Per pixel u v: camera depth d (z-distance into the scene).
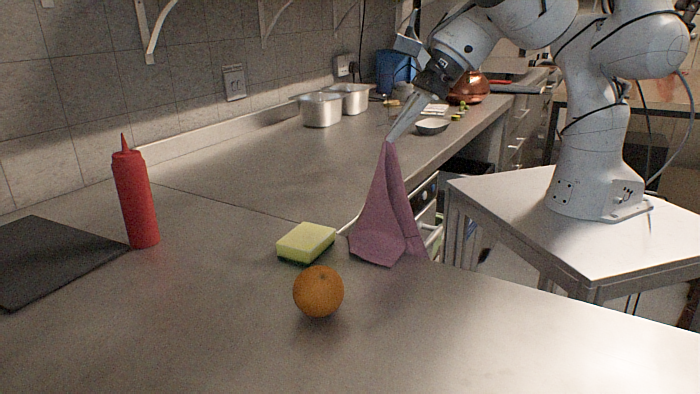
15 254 0.763
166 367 0.530
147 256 0.768
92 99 1.049
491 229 0.962
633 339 0.558
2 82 0.890
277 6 1.526
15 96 0.913
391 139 0.718
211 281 0.694
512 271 2.304
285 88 1.646
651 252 0.785
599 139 0.854
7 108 0.905
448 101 1.855
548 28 0.572
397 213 0.762
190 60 1.264
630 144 2.622
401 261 0.737
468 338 0.566
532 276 2.258
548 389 0.489
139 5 1.100
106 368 0.531
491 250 2.501
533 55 2.393
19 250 0.776
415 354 0.542
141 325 0.601
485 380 0.503
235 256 0.762
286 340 0.569
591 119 0.848
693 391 0.483
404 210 0.744
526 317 0.601
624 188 0.903
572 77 0.868
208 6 1.281
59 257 0.751
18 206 0.957
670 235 0.839
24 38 0.908
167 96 1.222
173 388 0.501
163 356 0.547
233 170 1.161
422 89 0.706
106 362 0.540
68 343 0.572
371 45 2.133
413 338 0.568
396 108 1.800
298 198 0.985
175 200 0.988
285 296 0.655
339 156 1.249
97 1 1.016
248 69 1.465
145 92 1.163
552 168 1.184
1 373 0.527
